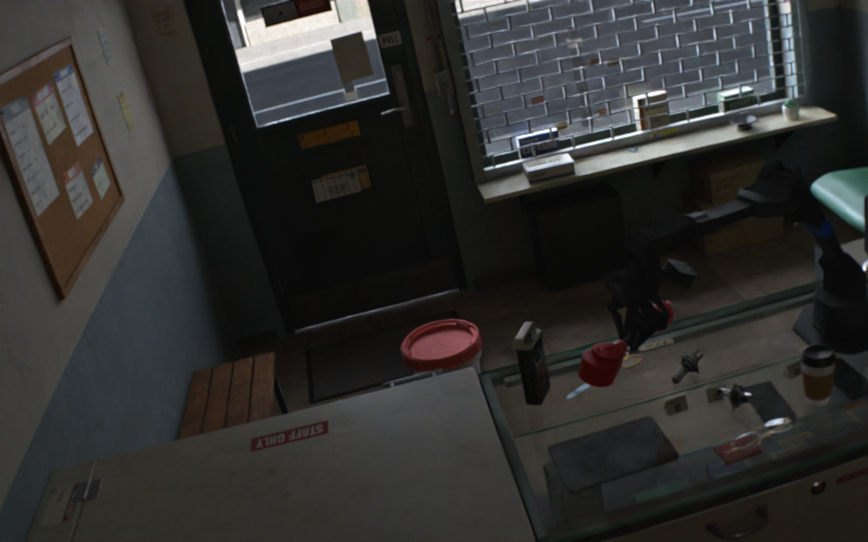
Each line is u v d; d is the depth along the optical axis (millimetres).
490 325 3999
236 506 1603
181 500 1656
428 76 3887
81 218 2447
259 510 1578
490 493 1484
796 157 4269
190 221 3945
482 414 1706
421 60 3853
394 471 1601
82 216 2459
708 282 3895
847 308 1586
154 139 3607
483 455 1586
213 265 4132
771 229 4101
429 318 4184
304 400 3760
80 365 2199
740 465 1860
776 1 4049
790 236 4118
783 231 4111
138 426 2535
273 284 4259
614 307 1469
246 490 1644
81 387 2167
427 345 3470
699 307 3716
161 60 3705
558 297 4096
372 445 1693
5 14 2165
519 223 4237
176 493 1681
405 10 3795
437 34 3812
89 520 1652
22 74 2194
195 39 3730
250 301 4233
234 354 4150
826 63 4074
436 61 3863
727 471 1854
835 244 1549
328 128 3969
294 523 1523
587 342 3673
